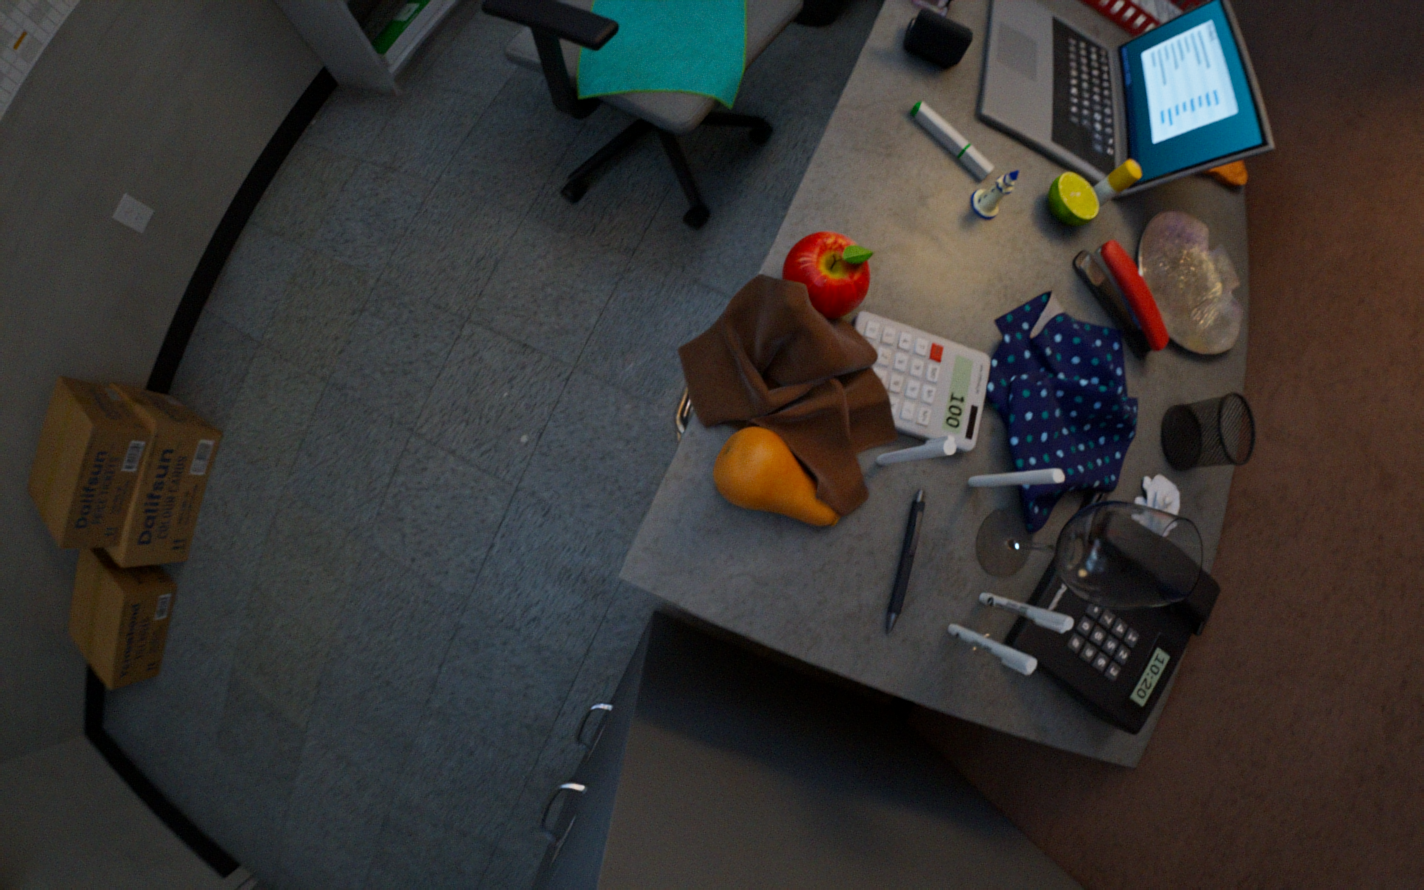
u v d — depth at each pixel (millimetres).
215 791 1092
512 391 1229
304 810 1101
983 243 511
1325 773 204
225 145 1058
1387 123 219
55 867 506
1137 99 489
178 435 1040
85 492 773
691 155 1296
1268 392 458
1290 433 406
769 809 469
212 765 1103
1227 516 483
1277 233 466
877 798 579
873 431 481
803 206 512
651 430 1222
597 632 1175
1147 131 471
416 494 1202
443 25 1317
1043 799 576
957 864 439
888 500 483
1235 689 368
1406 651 168
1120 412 448
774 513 481
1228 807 296
